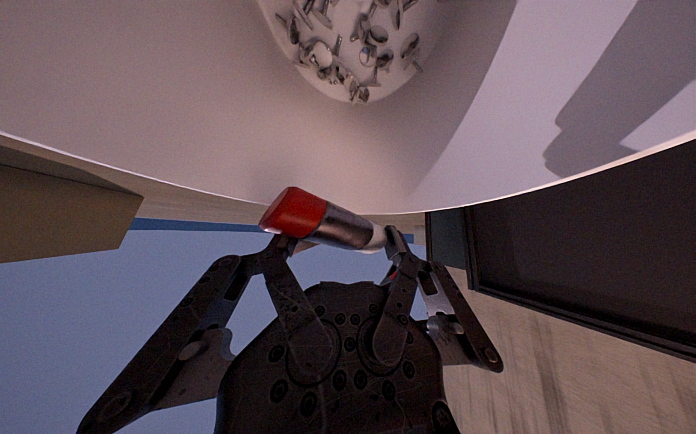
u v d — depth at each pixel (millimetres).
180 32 109
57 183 3168
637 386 344
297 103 245
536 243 467
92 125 79
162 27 99
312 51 206
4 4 52
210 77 136
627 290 334
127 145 93
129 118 92
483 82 128
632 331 306
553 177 77
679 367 314
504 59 107
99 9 73
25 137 62
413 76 244
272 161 209
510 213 535
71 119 72
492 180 115
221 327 61
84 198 3634
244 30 163
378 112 285
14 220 2761
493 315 584
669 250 306
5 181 2592
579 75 64
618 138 54
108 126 84
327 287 69
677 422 306
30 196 2874
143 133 99
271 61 203
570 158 69
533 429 454
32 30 58
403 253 101
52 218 3205
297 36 199
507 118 105
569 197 429
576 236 406
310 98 265
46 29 61
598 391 381
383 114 278
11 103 58
